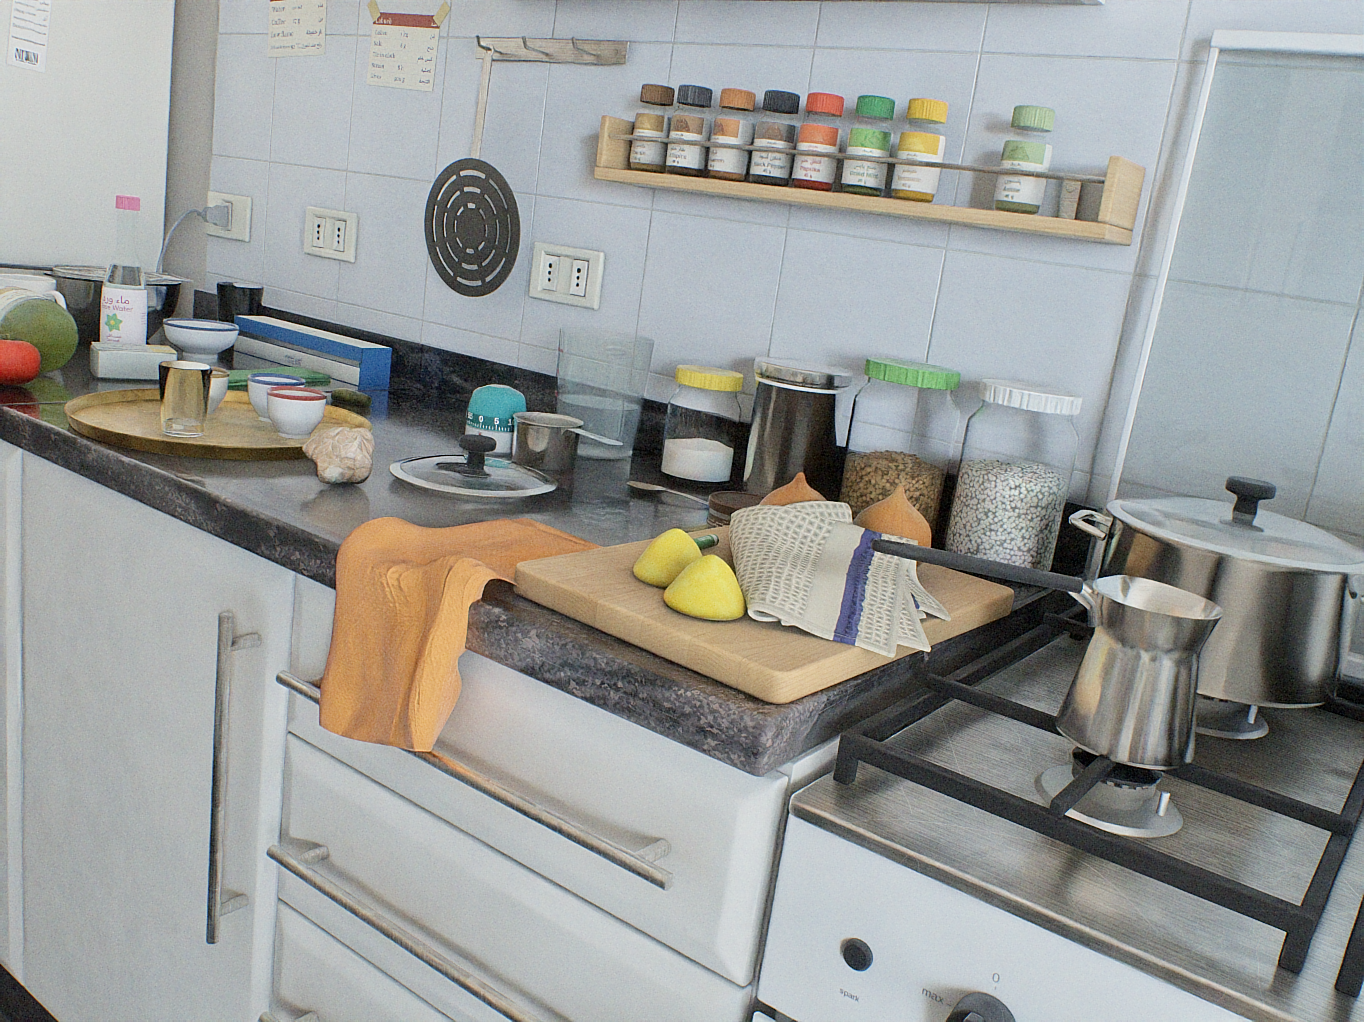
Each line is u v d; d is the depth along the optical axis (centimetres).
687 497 125.8
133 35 189.8
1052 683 100.5
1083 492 120.5
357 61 178.1
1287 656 86.9
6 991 159.7
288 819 105.9
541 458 131.5
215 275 205.6
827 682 77.9
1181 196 108.6
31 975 142.5
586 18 151.5
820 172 127.0
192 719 113.6
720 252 143.3
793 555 91.4
